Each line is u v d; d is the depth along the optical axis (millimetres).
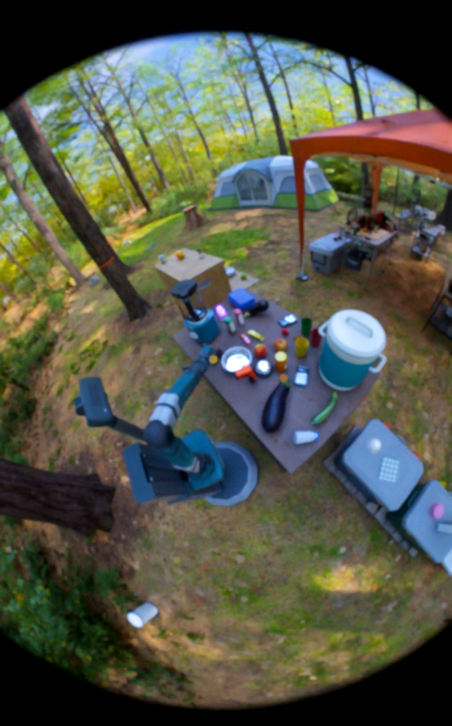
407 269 2258
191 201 10199
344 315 704
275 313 1277
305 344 1006
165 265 1722
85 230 1903
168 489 666
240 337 1243
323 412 810
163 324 3008
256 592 894
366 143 556
